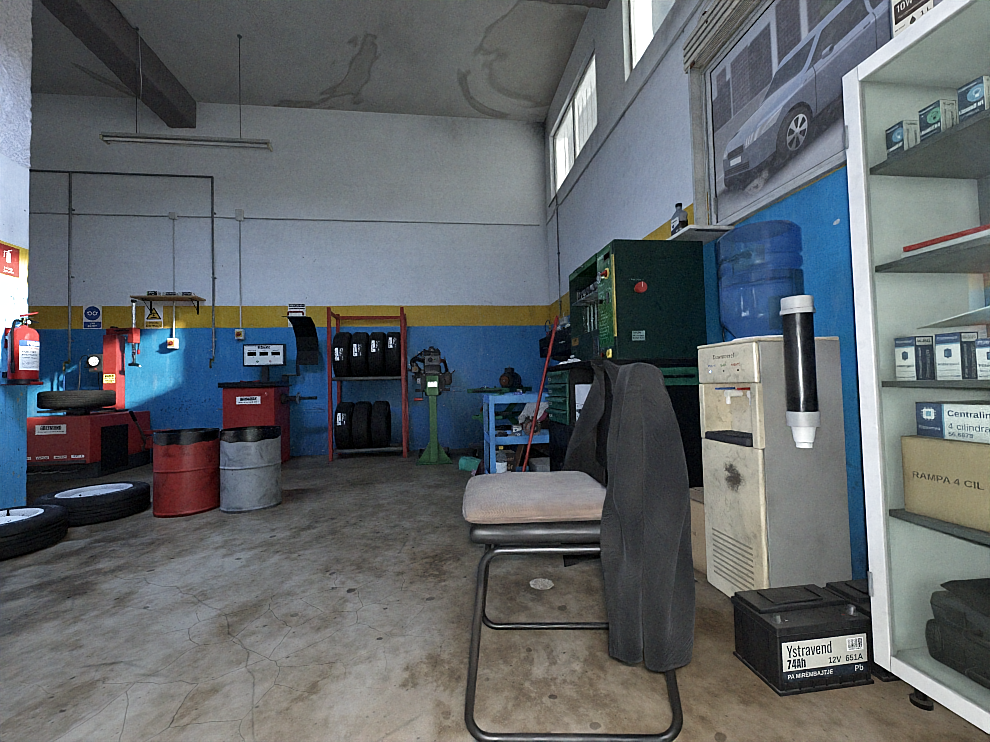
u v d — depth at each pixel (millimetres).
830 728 985
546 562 1937
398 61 4674
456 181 5637
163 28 4171
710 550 1642
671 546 879
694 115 2344
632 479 938
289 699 1123
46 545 2286
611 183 3669
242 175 5284
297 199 5360
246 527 2548
